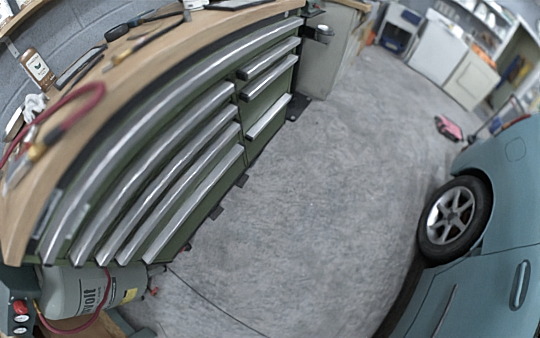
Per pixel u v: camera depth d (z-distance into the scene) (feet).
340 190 3.581
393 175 3.709
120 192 0.955
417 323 1.312
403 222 3.181
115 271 1.646
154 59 0.747
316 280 2.787
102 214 0.881
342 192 3.560
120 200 0.960
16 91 0.540
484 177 1.820
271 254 3.043
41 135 0.537
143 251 1.644
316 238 3.156
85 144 0.669
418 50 5.278
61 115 0.589
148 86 0.859
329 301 2.573
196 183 1.990
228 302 2.614
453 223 2.056
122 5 1.091
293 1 1.313
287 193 3.574
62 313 0.600
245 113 2.073
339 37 2.984
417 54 5.472
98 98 0.525
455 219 2.052
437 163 3.847
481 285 0.718
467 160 2.205
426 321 1.185
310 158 3.926
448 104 5.252
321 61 3.778
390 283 2.598
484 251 0.982
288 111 4.460
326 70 3.911
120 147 0.800
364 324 2.242
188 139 1.466
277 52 1.621
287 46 1.697
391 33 6.935
